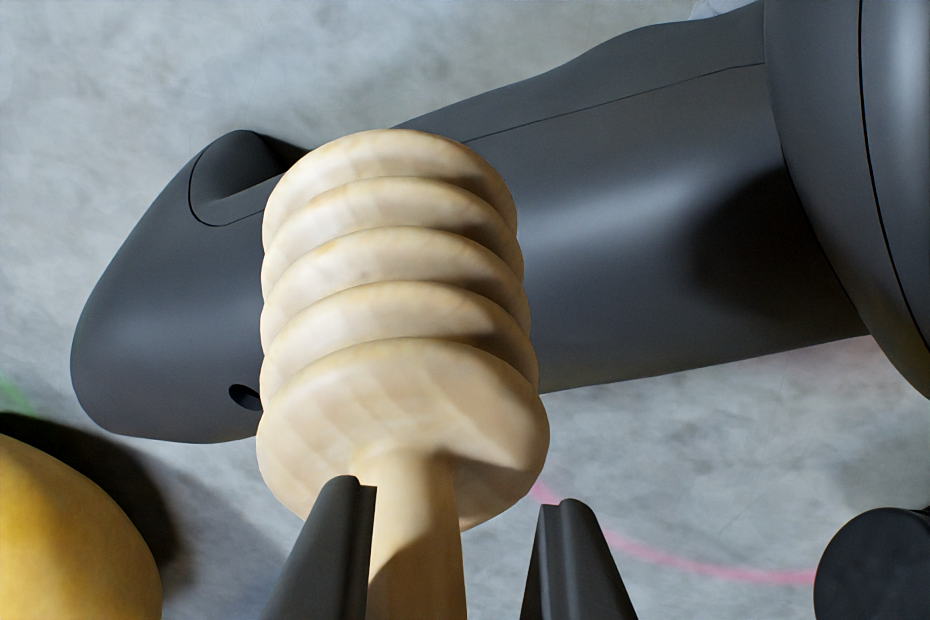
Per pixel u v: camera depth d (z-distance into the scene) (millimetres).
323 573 80
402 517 98
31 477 286
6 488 282
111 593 293
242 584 335
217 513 319
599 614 79
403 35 229
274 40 234
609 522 298
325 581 79
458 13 225
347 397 99
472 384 100
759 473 281
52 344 292
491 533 307
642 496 291
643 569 306
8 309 287
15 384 302
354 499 86
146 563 308
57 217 268
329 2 228
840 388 263
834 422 269
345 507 85
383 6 226
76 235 271
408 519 98
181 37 237
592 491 293
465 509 108
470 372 100
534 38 226
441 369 99
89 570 288
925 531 243
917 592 241
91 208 265
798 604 306
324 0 228
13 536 278
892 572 246
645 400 273
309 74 237
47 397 303
